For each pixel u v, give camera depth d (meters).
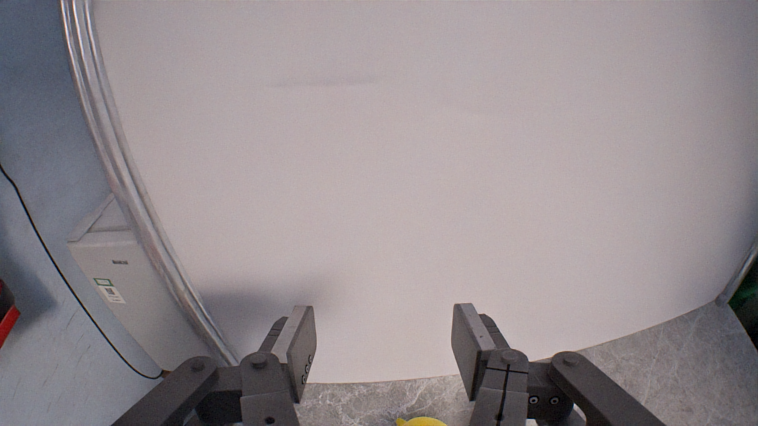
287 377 0.093
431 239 0.258
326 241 0.257
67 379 0.439
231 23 0.164
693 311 0.378
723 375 0.261
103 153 0.185
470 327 0.107
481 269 0.279
